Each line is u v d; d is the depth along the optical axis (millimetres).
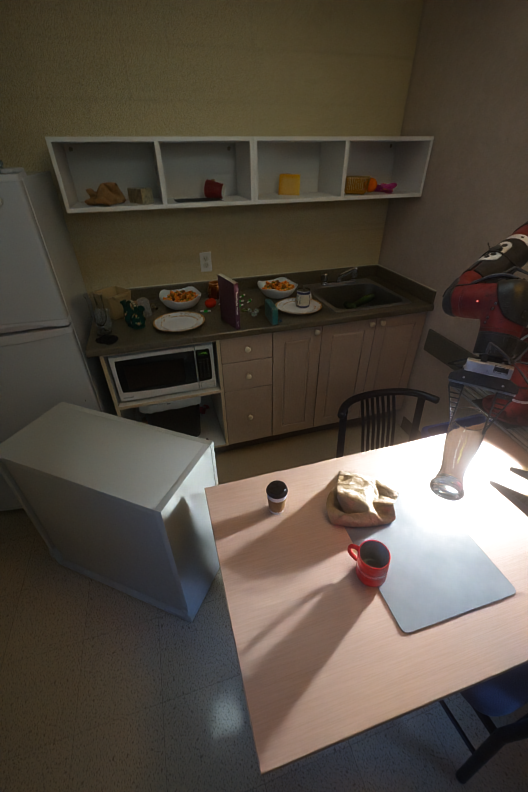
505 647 809
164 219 1974
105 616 1544
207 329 1803
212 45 1640
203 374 1924
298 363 2043
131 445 1329
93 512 1303
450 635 830
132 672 1377
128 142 1666
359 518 1047
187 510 1255
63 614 1553
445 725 1242
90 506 1283
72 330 1545
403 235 2209
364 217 2298
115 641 1465
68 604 1587
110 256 1998
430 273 2047
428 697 737
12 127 1598
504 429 1420
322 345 2021
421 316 2114
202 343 1847
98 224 1897
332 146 1869
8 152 1640
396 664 784
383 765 1163
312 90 1844
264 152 1927
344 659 793
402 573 950
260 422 2210
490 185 1603
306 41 1728
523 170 1454
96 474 1211
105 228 1917
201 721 1257
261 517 1103
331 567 968
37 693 1326
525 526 1068
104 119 1673
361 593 911
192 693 1322
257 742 683
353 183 1912
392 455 1321
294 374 2079
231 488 1199
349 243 2367
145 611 1560
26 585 1659
